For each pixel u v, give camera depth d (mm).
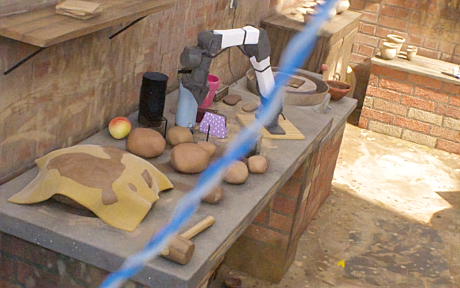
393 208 4340
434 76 5229
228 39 2652
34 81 2273
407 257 3802
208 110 2848
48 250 2084
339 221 4072
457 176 4972
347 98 4135
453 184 4827
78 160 2170
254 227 3332
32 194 2122
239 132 2939
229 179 2462
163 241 398
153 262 1954
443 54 5662
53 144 2493
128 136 2594
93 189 2079
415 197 4539
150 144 2527
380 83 5414
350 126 5579
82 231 2044
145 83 2769
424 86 5301
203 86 2662
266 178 2568
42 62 2284
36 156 2413
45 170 2170
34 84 2281
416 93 5337
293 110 3297
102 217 2094
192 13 3306
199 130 2877
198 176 2496
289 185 3198
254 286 3335
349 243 3855
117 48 2723
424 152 5305
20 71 2187
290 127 3046
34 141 2375
